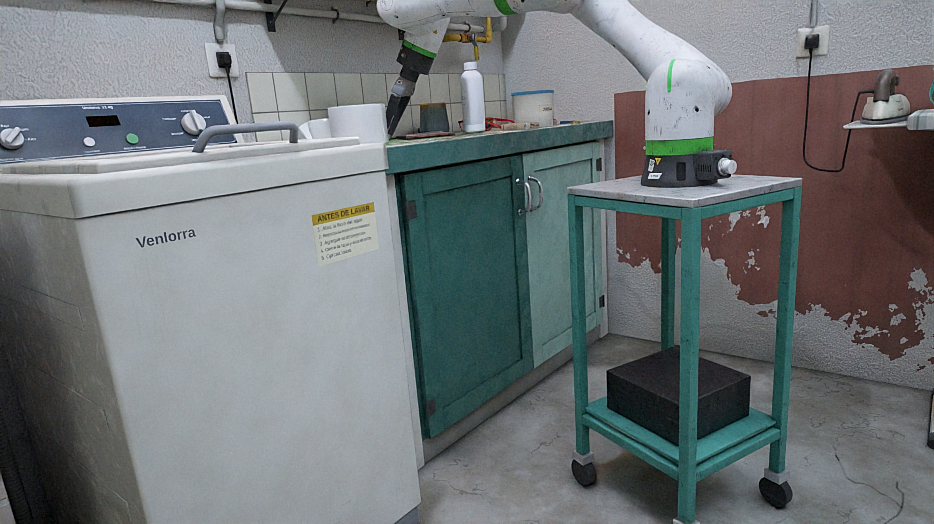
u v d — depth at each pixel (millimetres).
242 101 1633
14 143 1120
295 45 1746
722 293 2185
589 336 2395
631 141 2264
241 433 993
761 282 2090
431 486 1564
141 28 1416
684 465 1190
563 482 1538
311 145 1066
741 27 1942
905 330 1856
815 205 1930
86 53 1332
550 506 1449
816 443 1622
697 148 1195
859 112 1798
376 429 1239
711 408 1289
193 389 920
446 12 1479
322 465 1135
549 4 1335
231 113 1484
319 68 1818
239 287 965
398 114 1825
